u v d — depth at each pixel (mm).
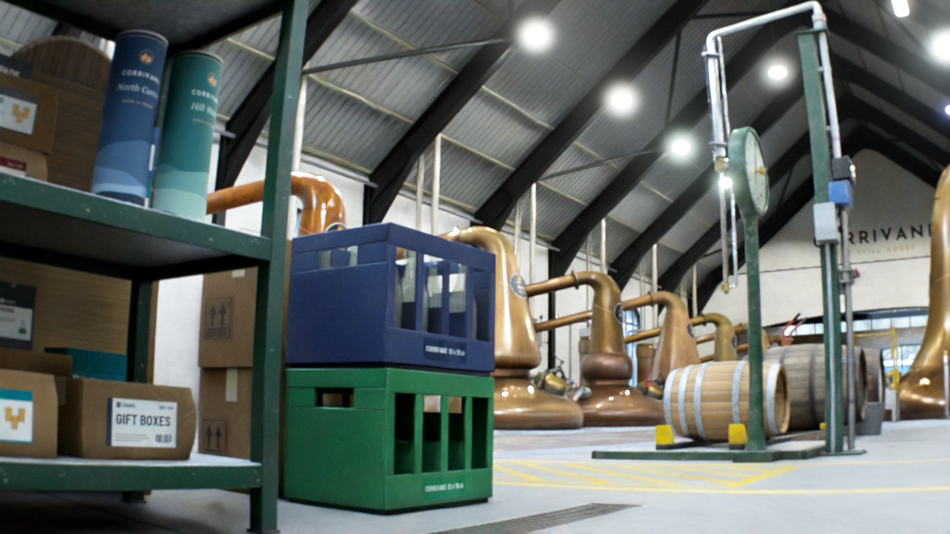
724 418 3889
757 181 3583
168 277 1548
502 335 12495
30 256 1382
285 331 1892
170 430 1206
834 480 2241
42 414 1005
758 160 3643
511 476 2762
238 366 1920
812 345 5659
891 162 30090
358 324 1700
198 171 1316
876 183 30351
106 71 1741
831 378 3568
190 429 1241
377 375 1655
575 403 12489
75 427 1080
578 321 19614
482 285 2023
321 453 1706
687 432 4051
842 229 3651
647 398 15339
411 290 2145
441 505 1760
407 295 2151
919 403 11010
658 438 3768
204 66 1340
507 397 11760
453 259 1870
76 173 1699
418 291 1753
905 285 29031
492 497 2033
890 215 29852
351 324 1711
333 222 9770
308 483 1714
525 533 1395
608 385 15708
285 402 1787
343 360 1708
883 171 30245
